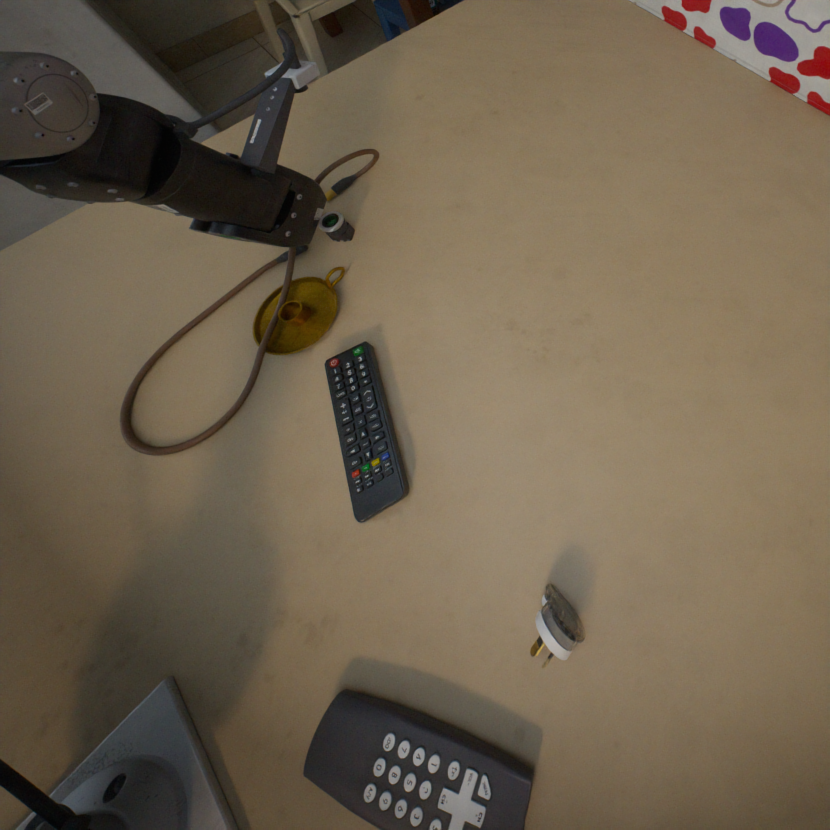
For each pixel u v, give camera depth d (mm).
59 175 326
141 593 421
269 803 357
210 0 1806
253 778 363
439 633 416
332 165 606
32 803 306
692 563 453
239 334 554
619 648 416
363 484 461
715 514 477
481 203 675
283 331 555
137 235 619
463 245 636
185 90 1616
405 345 557
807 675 412
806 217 690
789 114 810
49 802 309
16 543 436
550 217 668
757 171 735
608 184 706
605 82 833
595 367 553
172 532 446
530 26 912
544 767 374
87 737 371
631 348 568
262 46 1958
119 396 510
